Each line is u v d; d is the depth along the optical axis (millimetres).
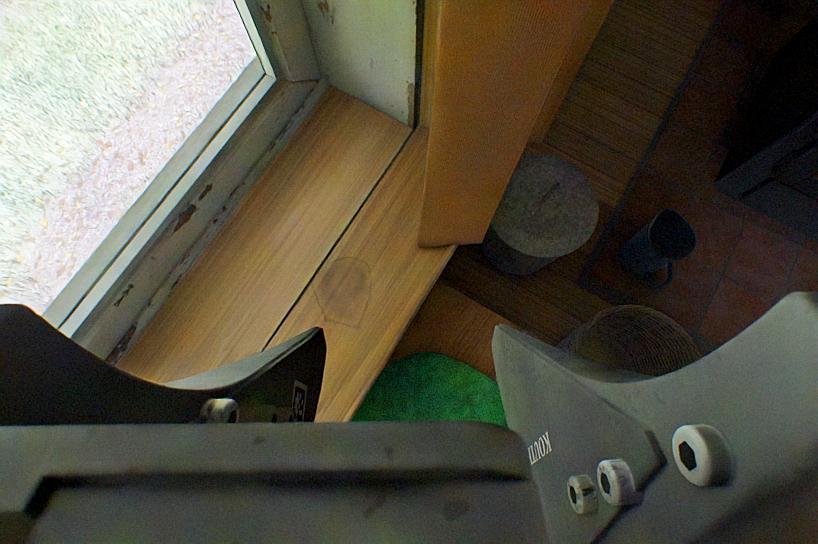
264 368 97
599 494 76
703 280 1234
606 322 1064
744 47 1431
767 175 1150
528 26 168
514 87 202
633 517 67
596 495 77
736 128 1355
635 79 1411
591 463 79
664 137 1346
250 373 91
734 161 1218
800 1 1424
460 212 334
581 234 1008
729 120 1364
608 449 72
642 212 1284
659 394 59
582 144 1351
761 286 1230
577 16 166
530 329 1208
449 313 468
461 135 232
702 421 51
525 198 1019
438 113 213
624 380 78
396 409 436
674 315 1208
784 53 1311
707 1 1490
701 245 1259
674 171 1318
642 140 1355
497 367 146
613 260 1247
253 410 88
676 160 1327
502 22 164
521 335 127
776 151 1078
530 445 114
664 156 1330
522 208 1013
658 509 61
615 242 1260
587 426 79
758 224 1277
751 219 1280
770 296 1223
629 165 1334
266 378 95
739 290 1227
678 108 1372
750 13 1465
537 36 174
